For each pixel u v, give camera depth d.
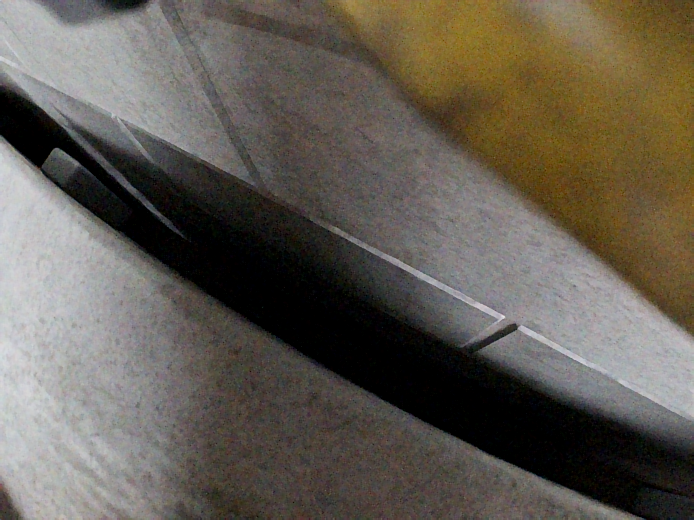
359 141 0.189
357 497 0.221
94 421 0.238
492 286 0.258
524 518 0.209
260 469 0.228
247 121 0.232
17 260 0.279
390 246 0.294
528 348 0.337
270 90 0.187
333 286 0.551
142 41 0.199
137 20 0.180
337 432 0.233
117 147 0.522
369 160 0.200
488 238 0.205
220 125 0.256
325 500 0.221
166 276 0.276
